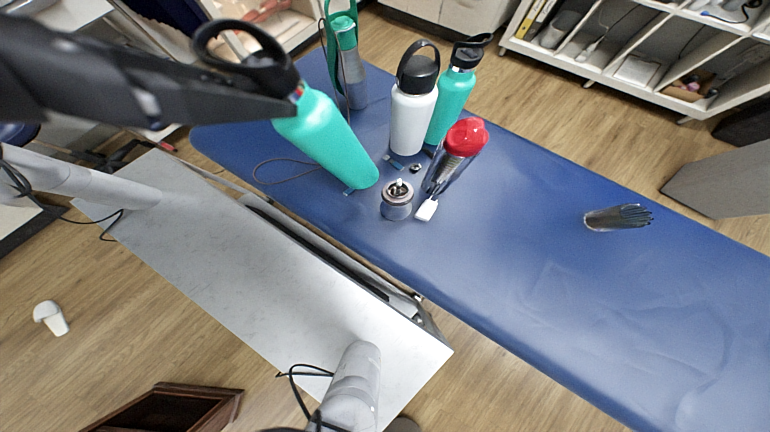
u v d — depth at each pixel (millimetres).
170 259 534
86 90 86
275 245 543
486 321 458
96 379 1009
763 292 470
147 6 941
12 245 1155
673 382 426
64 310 1089
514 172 548
